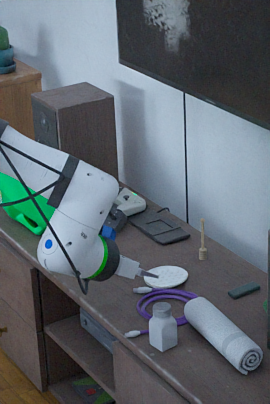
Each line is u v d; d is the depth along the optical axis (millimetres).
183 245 2644
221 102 2434
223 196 2716
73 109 2833
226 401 2016
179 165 2877
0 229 2790
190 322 2256
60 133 2838
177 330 2266
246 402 2010
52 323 2714
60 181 2064
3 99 3318
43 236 2124
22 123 3384
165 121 2884
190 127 2774
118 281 2486
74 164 2091
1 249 2778
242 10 2269
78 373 2822
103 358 2547
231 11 2306
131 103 3032
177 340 2229
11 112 3349
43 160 2078
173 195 2950
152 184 3044
